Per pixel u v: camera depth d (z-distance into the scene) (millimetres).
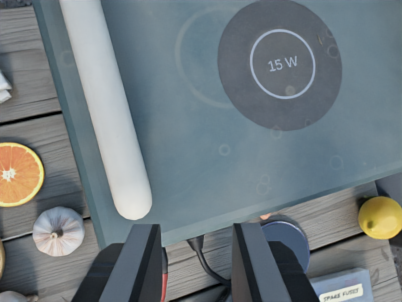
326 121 282
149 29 252
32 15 442
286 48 276
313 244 521
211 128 259
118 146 195
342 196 536
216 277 438
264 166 268
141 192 199
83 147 238
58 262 436
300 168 275
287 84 275
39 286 430
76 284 440
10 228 425
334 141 283
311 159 278
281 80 274
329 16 288
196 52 259
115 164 195
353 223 538
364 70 293
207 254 482
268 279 67
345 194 537
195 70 258
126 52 247
